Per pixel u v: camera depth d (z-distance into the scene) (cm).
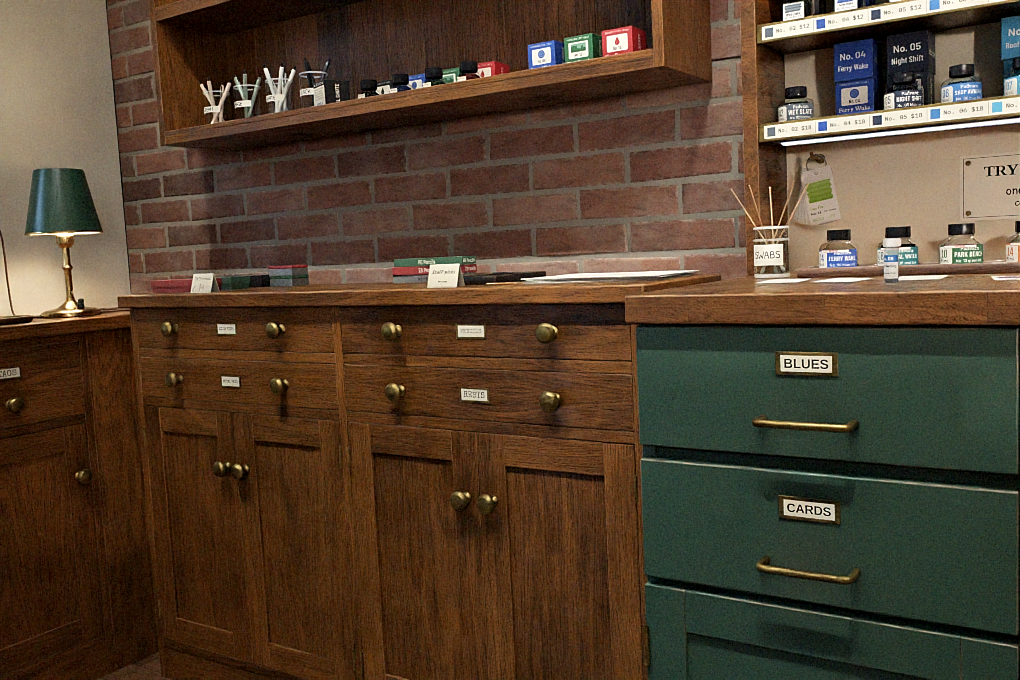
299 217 226.4
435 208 203.9
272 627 198.2
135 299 207.5
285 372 187.1
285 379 187.3
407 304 165.6
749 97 145.9
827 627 104.7
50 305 245.2
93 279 255.4
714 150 168.5
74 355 215.1
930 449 96.8
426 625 174.6
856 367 100.0
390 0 203.1
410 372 169.5
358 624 183.3
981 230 143.5
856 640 103.0
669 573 114.6
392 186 209.6
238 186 236.9
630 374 145.7
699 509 111.6
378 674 181.8
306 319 182.4
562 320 151.1
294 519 191.1
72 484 215.0
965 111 130.2
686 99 170.3
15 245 237.3
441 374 165.7
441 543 170.6
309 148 222.4
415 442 170.6
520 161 191.2
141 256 261.0
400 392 168.3
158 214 255.1
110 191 259.4
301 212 226.1
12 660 203.8
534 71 162.7
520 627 162.8
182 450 208.4
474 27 192.1
